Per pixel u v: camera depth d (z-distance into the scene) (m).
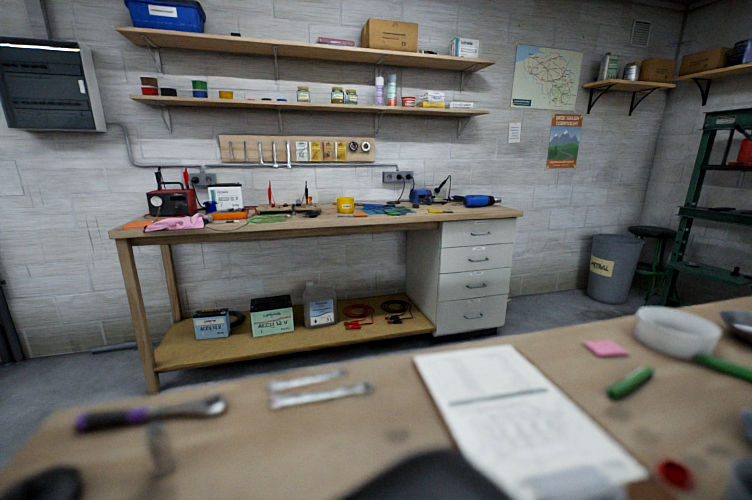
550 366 0.626
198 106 1.938
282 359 2.041
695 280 2.748
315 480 0.405
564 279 3.084
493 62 2.106
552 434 0.468
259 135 2.039
